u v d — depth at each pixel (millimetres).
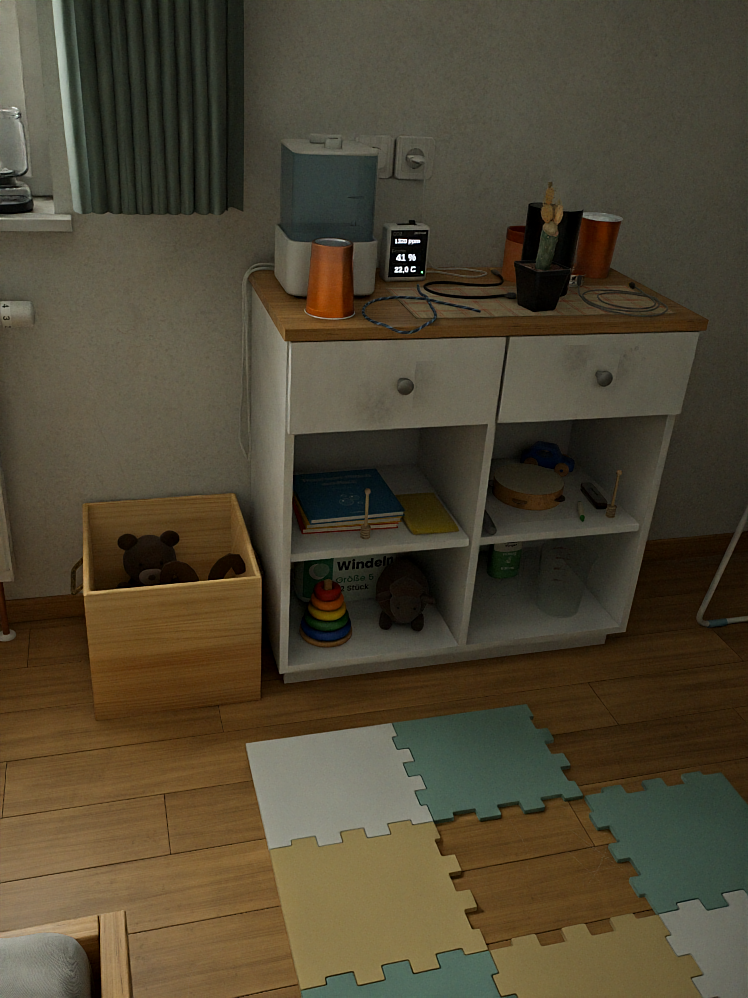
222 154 1667
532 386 1742
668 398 1838
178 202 1672
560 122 1930
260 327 1842
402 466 2184
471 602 1971
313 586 2094
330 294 1604
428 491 2079
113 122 1585
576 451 2262
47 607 2121
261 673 2015
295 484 1989
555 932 1491
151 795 1691
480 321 1669
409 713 1932
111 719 1859
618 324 1727
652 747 1888
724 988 1412
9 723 1830
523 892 1555
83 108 1574
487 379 1709
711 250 2167
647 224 2092
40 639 2070
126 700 1848
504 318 1696
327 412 1653
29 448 1949
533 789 1750
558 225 1765
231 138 1711
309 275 1618
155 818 1644
